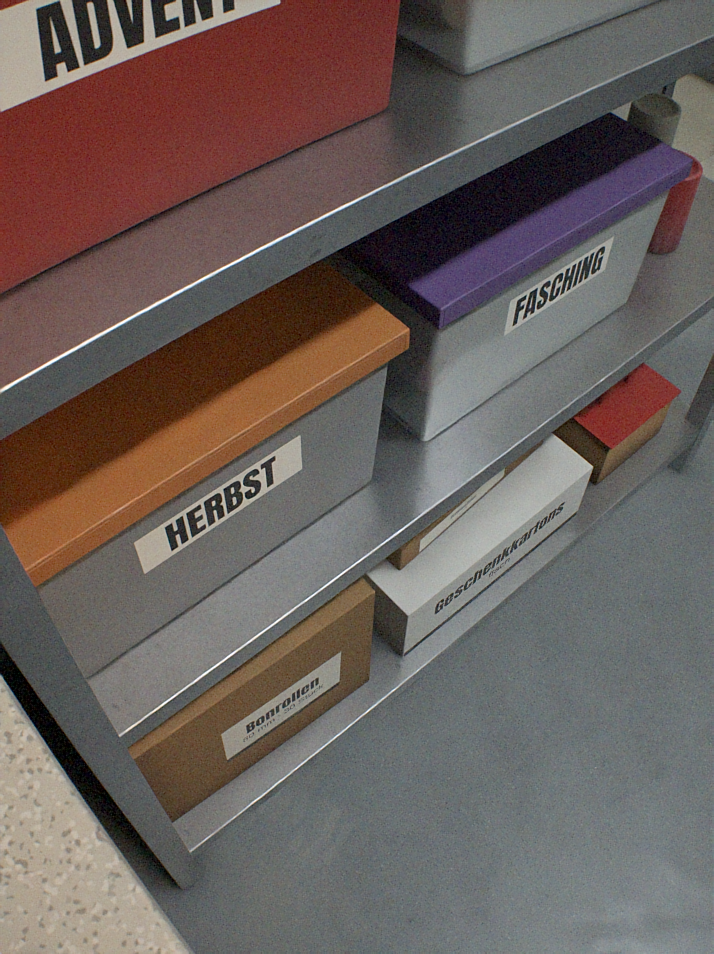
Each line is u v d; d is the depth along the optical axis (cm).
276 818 118.4
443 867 114.8
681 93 235.9
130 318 44.0
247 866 114.4
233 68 45.2
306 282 74.7
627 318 102.8
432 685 130.7
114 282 45.5
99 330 43.4
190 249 47.2
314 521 85.1
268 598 80.0
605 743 125.4
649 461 141.2
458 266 76.3
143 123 43.7
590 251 87.4
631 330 101.6
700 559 144.4
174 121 45.0
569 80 59.2
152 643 77.1
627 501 151.2
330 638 99.4
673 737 125.9
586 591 140.6
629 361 99.0
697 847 116.1
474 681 131.2
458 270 76.0
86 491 61.5
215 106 46.1
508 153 57.0
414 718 127.6
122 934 28.8
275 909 111.1
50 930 28.8
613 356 99.0
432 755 124.3
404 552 111.3
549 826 118.2
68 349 42.6
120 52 39.7
